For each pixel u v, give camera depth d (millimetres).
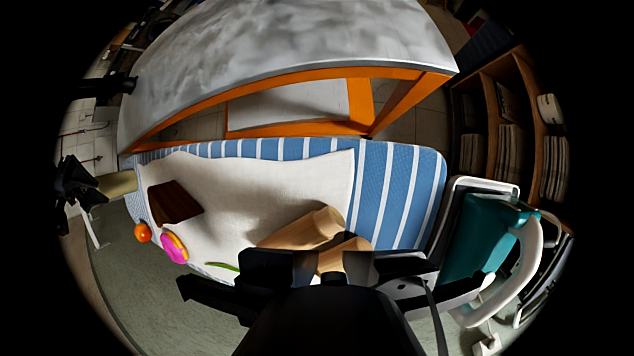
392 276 56
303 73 142
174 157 230
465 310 103
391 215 177
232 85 144
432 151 149
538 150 137
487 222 109
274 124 779
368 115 728
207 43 124
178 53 136
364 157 167
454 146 691
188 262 326
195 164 220
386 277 57
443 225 179
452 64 83
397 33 86
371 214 182
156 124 192
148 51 147
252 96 720
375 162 166
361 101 715
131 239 454
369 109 718
